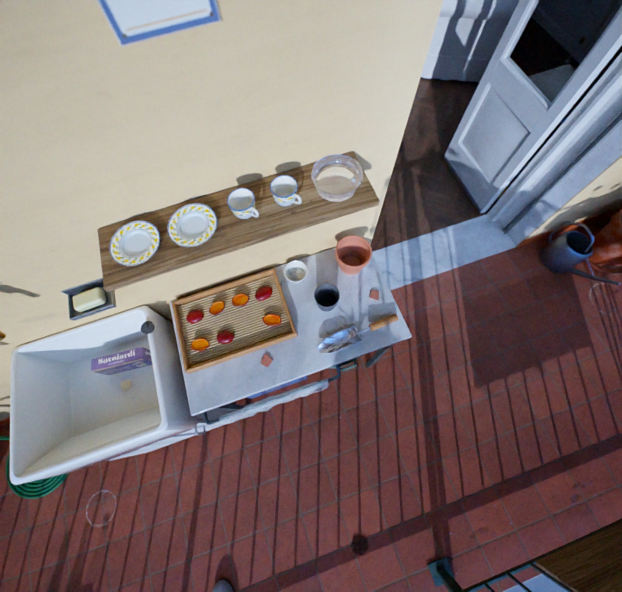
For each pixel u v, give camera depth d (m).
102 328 1.139
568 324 1.900
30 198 0.614
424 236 2.158
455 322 1.932
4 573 1.556
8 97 0.459
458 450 1.679
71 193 0.634
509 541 1.529
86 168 0.597
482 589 1.468
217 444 1.736
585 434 1.683
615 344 1.847
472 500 1.595
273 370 1.062
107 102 0.509
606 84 1.300
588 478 1.611
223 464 1.699
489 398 1.767
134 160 0.616
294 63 0.553
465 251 2.105
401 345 1.895
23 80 0.447
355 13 0.514
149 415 1.116
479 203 2.159
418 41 0.593
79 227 0.719
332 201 0.735
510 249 2.097
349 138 0.753
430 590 1.474
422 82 2.707
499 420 1.724
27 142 0.522
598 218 2.118
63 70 0.453
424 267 2.074
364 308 1.128
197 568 1.538
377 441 1.711
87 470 1.715
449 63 2.575
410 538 1.548
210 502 1.637
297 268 1.190
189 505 1.636
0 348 1.073
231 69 0.527
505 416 1.730
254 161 0.719
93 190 0.645
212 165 0.690
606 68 1.469
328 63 0.573
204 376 1.064
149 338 1.078
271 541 1.566
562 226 2.034
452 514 1.577
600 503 1.570
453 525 1.561
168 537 1.589
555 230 1.968
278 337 1.069
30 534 1.617
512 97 1.667
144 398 1.244
